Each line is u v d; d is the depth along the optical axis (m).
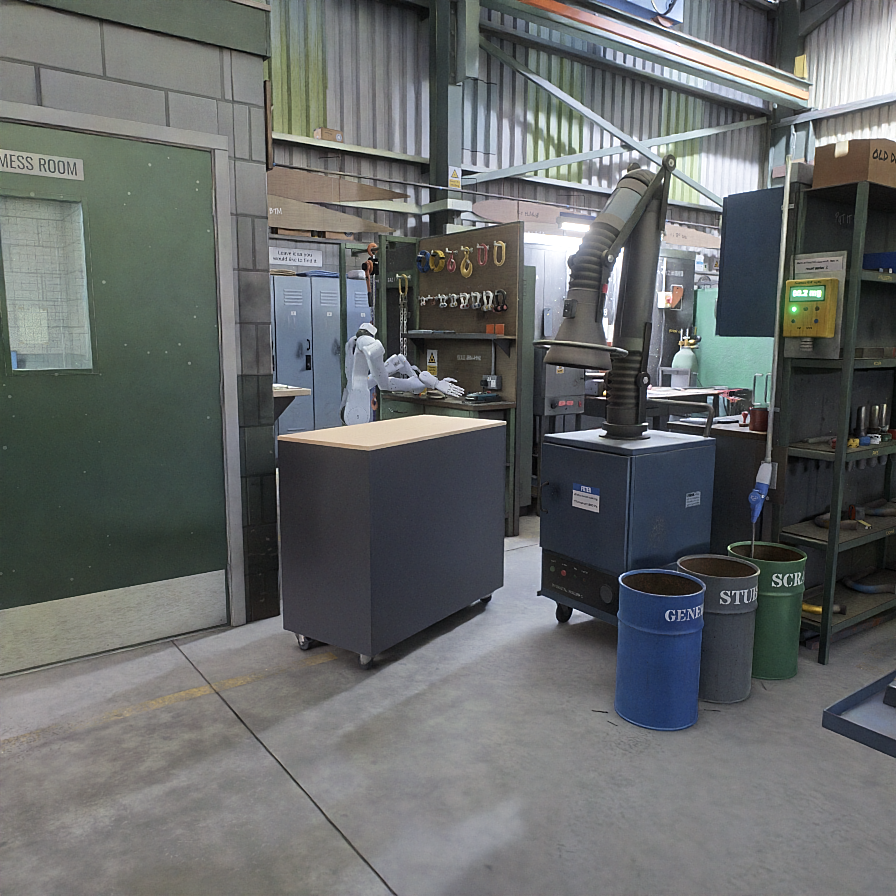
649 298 3.110
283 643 3.186
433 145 8.369
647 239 3.078
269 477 3.389
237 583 3.345
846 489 3.473
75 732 2.470
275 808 2.079
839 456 2.877
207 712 2.604
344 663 2.996
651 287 3.109
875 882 1.808
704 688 2.691
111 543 3.025
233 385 3.222
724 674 2.665
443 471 3.145
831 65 11.396
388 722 2.542
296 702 2.677
